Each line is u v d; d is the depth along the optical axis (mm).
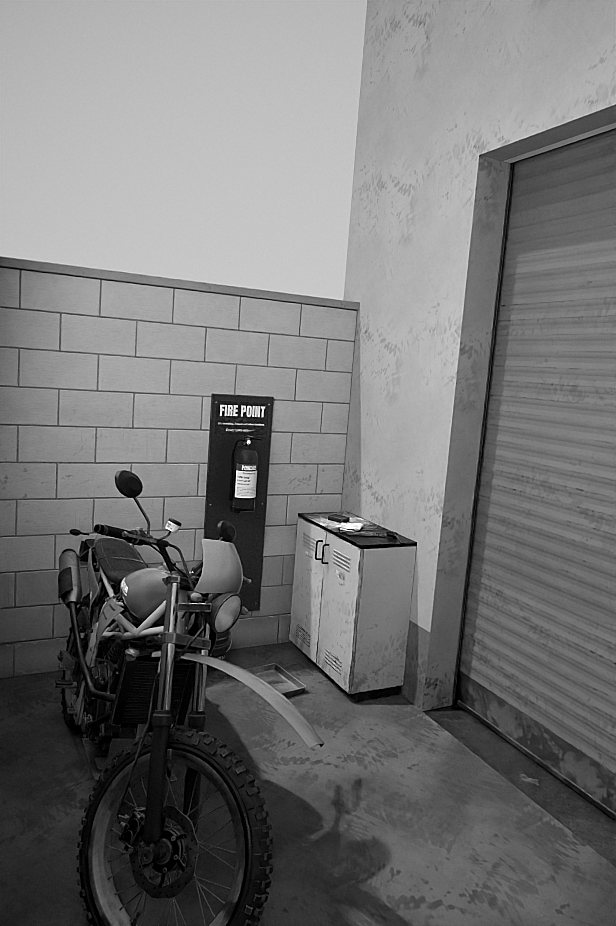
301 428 4282
